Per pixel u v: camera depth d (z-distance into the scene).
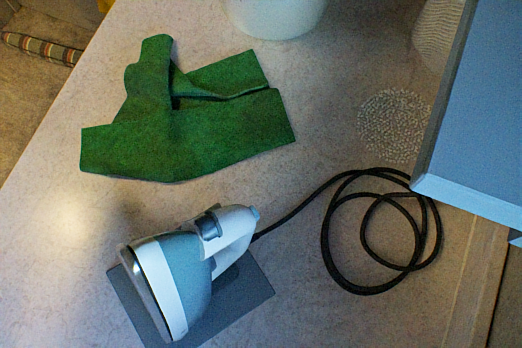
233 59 0.724
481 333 0.534
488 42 0.214
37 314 0.613
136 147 0.681
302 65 0.735
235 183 0.672
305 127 0.700
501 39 0.214
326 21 0.762
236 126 0.692
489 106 0.203
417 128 0.693
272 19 0.685
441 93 0.216
